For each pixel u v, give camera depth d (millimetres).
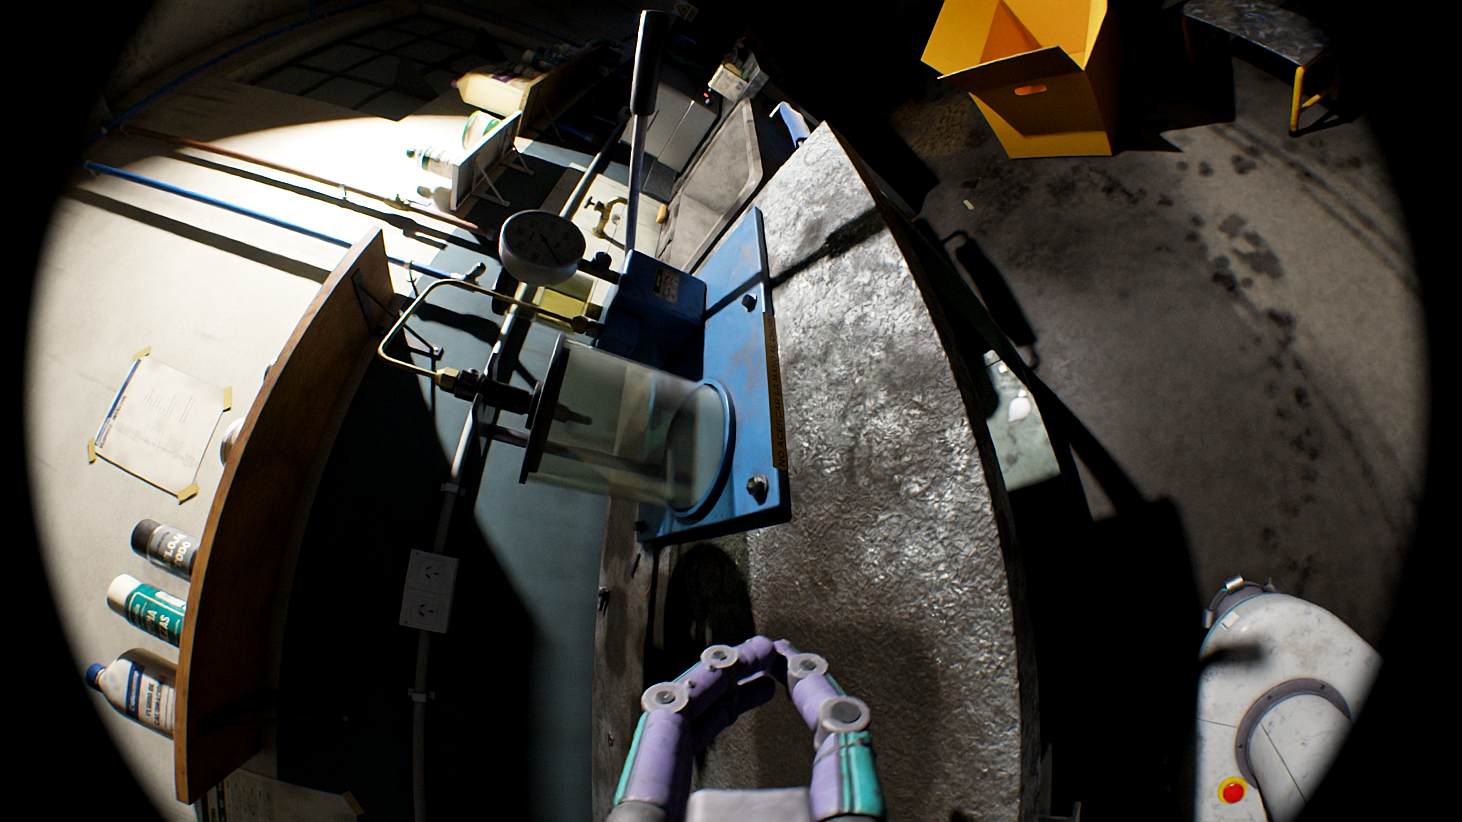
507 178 872
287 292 416
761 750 193
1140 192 544
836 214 306
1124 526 509
